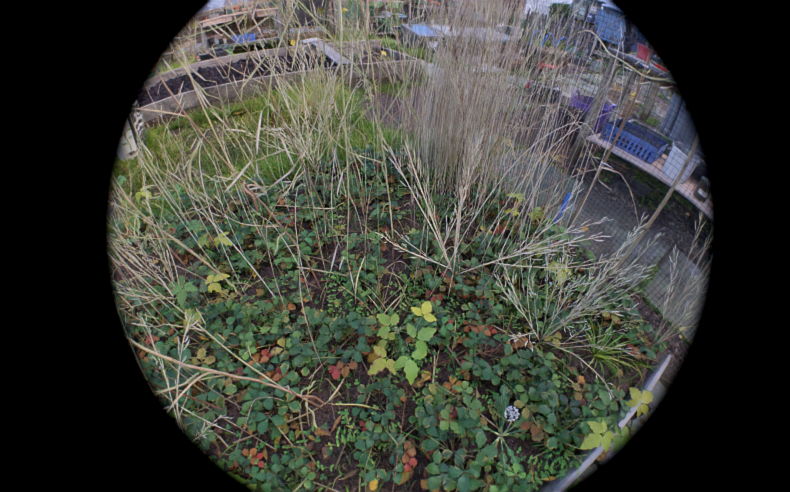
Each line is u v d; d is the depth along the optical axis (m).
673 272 1.187
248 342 0.730
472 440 0.611
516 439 0.647
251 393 0.637
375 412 0.653
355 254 1.011
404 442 0.596
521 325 0.857
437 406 0.650
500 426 0.657
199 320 0.726
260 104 2.287
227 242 0.916
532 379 0.734
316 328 0.858
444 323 0.815
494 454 0.561
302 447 0.603
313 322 0.779
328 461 0.596
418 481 0.577
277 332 0.795
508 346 0.764
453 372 0.784
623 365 0.782
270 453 0.594
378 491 0.561
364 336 0.779
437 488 0.497
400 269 1.053
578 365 0.798
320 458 0.604
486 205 1.249
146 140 1.810
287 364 0.701
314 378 0.748
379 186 1.301
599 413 0.580
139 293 0.766
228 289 0.915
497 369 0.717
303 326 0.830
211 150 1.790
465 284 0.985
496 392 0.746
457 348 0.833
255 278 0.980
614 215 1.498
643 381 0.758
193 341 0.776
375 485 0.554
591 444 0.508
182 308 0.840
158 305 0.813
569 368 0.781
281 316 0.820
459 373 0.734
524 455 0.629
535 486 0.523
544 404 0.680
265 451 0.579
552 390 0.677
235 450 0.541
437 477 0.521
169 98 1.966
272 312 0.826
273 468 0.511
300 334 0.781
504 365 0.749
